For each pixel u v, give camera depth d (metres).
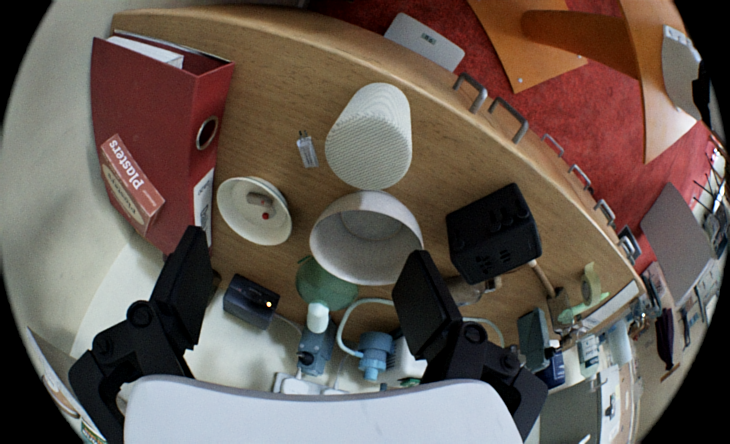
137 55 0.123
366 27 0.827
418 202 0.239
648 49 0.110
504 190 0.207
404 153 0.128
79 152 0.184
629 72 0.232
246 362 0.379
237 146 0.229
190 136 0.167
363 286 0.339
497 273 0.205
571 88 0.771
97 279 0.277
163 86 0.141
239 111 0.205
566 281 0.287
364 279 0.252
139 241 0.417
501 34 0.725
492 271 0.204
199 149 0.190
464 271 0.208
